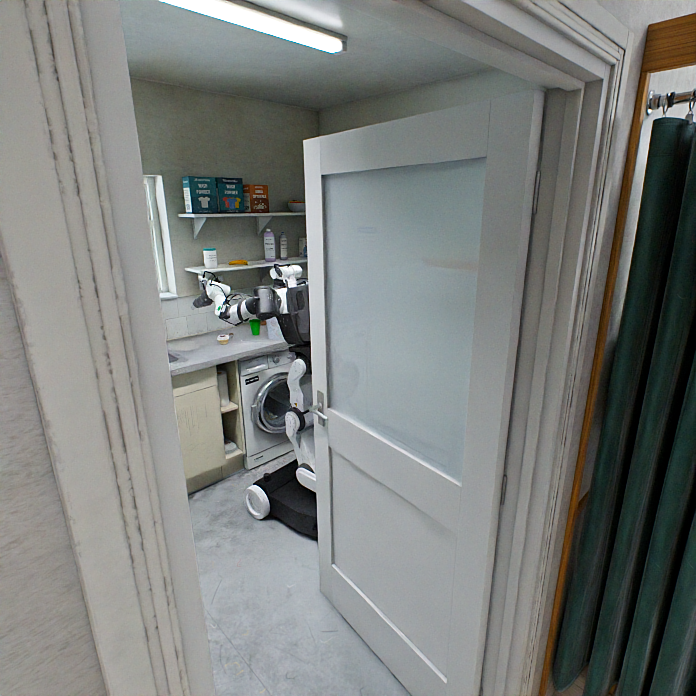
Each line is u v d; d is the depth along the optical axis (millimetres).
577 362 1055
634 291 1111
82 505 328
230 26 1929
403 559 1591
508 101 949
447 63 2449
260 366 2995
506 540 1243
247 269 3448
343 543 1916
